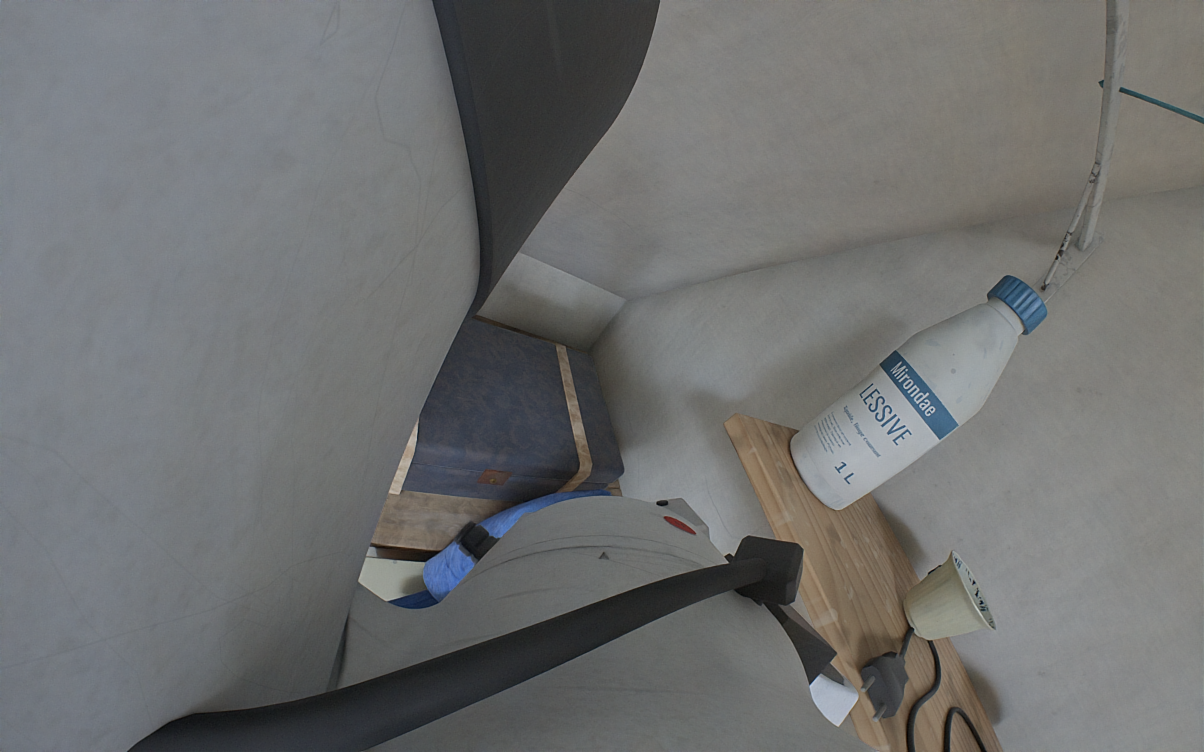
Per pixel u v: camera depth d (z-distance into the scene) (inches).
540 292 35.84
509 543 2.98
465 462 18.41
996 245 12.60
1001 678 7.50
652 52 10.98
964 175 11.32
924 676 7.13
